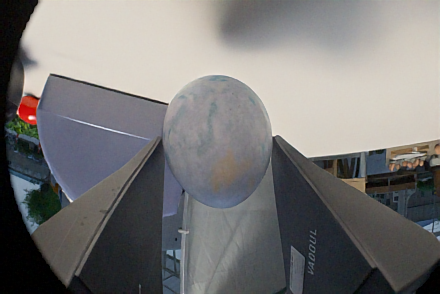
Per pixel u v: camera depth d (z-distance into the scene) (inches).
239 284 52.48
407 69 5.16
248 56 5.92
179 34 5.12
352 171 103.92
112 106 7.96
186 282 36.43
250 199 63.11
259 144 2.79
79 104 7.15
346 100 7.75
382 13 3.56
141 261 2.00
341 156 61.48
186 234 39.79
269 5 4.08
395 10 3.33
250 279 56.43
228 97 2.89
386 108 7.89
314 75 6.47
